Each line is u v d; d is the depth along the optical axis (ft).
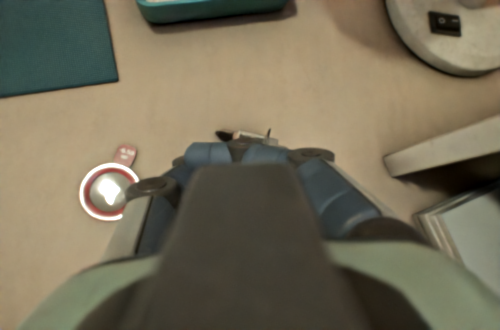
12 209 0.562
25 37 0.636
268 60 0.746
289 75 0.747
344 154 0.722
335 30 0.809
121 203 0.601
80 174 0.599
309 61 0.769
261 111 0.708
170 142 0.650
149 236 0.260
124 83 0.662
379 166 0.733
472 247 0.638
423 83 0.823
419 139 0.775
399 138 0.764
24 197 0.571
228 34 0.743
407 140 0.767
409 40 0.816
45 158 0.594
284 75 0.744
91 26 0.670
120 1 0.709
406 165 0.668
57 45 0.645
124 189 0.608
